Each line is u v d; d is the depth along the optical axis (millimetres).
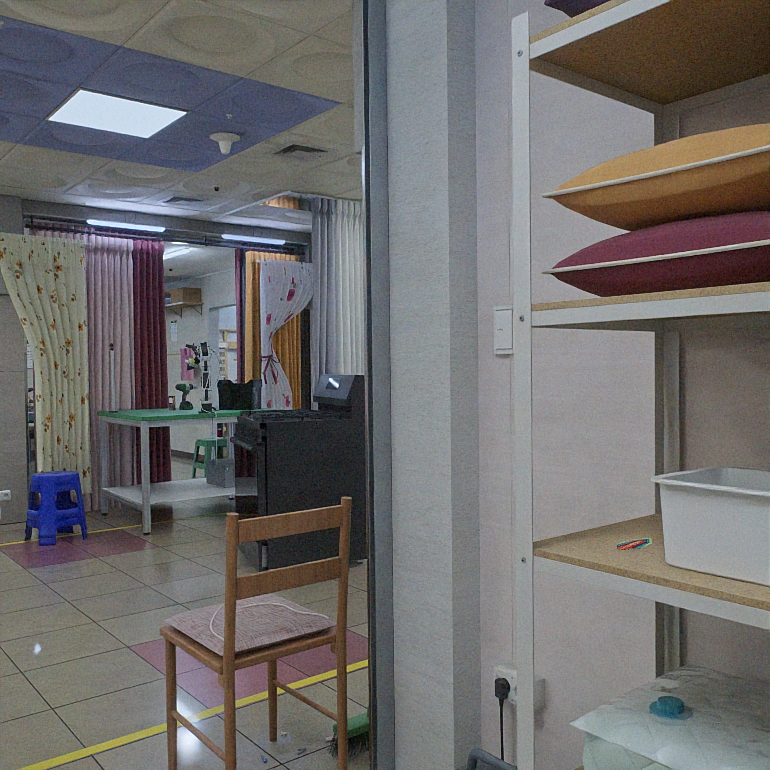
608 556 1195
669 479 1158
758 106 1400
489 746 1975
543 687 1821
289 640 2163
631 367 1621
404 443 2055
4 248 6022
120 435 6832
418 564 2023
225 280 9677
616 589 1131
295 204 6561
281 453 4598
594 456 1699
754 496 1022
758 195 1046
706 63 1320
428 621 1997
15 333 6225
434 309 1948
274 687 2518
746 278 1037
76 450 6429
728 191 1052
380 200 2064
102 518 6401
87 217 6571
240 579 1986
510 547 1901
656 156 1114
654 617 1542
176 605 4003
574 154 1720
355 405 4761
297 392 7973
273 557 4594
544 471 1811
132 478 6909
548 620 1813
